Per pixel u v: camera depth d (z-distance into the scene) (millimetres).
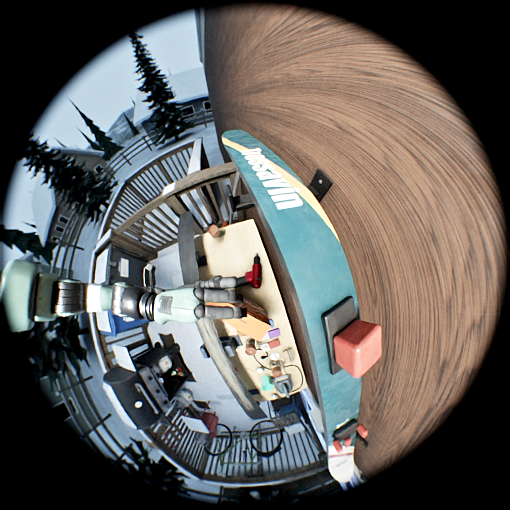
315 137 99
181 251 526
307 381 482
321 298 107
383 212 66
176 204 837
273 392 383
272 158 182
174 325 1228
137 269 1033
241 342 516
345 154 77
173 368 870
